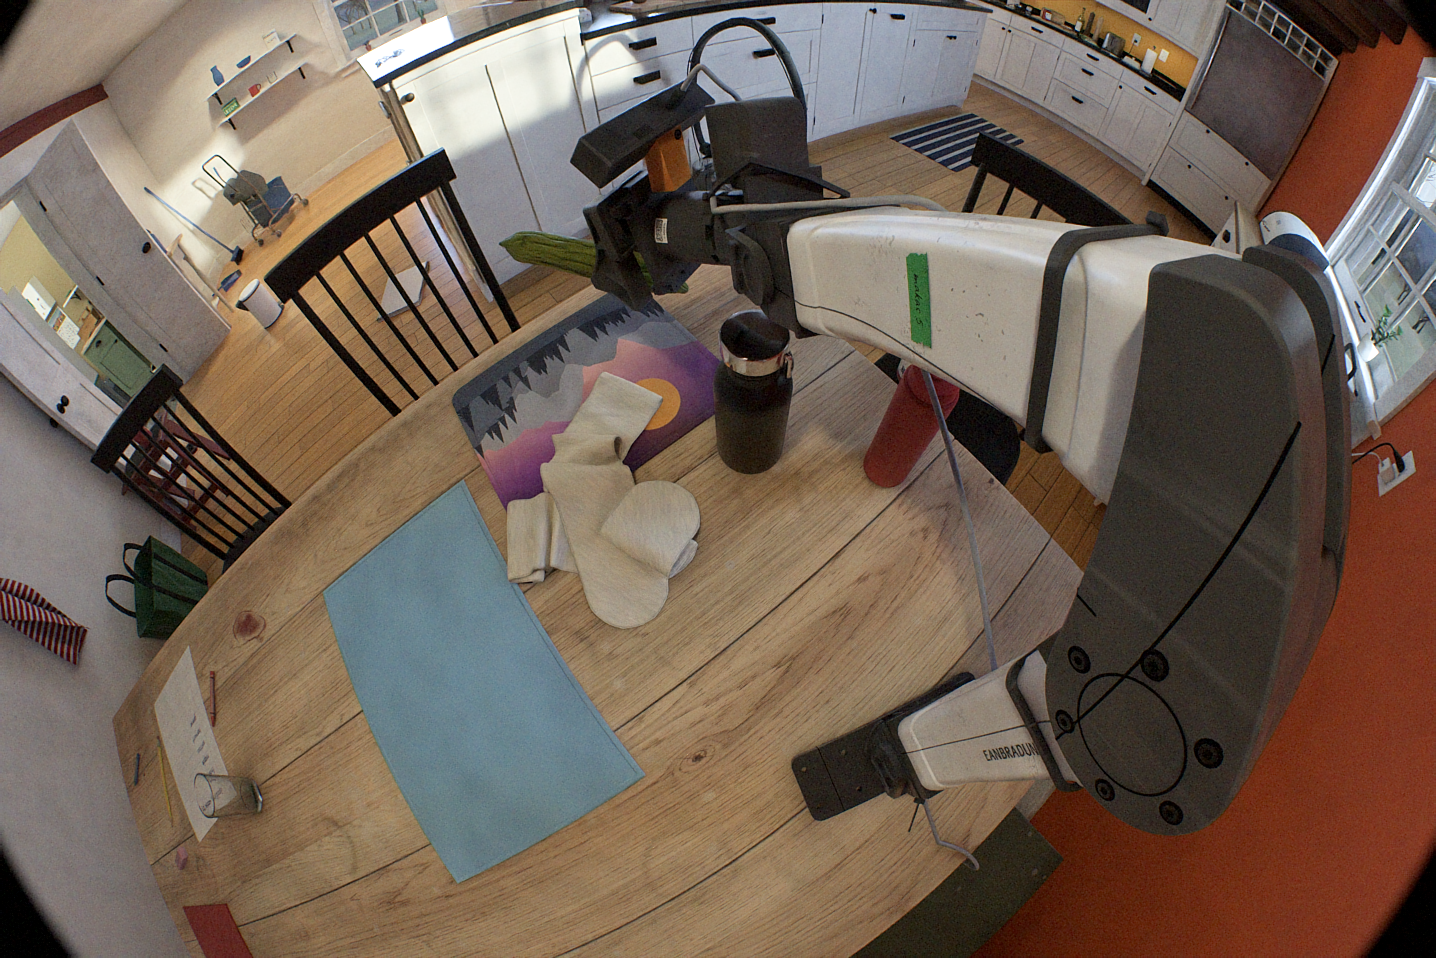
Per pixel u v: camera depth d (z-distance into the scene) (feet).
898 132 7.923
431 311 5.778
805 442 1.718
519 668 1.355
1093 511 4.013
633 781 1.186
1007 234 0.325
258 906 0.668
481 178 4.357
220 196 6.907
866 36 5.762
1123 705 0.213
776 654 1.372
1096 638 0.240
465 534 1.582
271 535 1.586
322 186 9.325
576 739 1.248
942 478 1.626
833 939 0.894
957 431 2.867
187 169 5.453
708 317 2.029
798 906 0.968
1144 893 0.938
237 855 0.784
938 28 6.307
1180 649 0.165
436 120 3.484
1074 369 0.268
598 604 1.455
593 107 4.524
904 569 1.477
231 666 1.259
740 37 4.771
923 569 1.472
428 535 1.581
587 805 1.145
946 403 1.159
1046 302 0.262
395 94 2.999
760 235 0.748
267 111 6.481
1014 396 0.356
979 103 9.379
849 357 1.899
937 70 7.378
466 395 1.884
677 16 4.025
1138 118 6.908
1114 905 1.037
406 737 1.215
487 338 5.418
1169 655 0.174
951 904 1.513
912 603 1.421
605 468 1.594
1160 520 0.178
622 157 0.802
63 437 1.877
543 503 1.578
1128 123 7.285
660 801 1.161
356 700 1.268
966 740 0.598
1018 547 1.480
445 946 0.821
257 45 4.806
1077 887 1.387
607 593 1.471
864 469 1.646
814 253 0.615
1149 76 6.021
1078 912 1.198
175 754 0.943
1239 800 0.849
